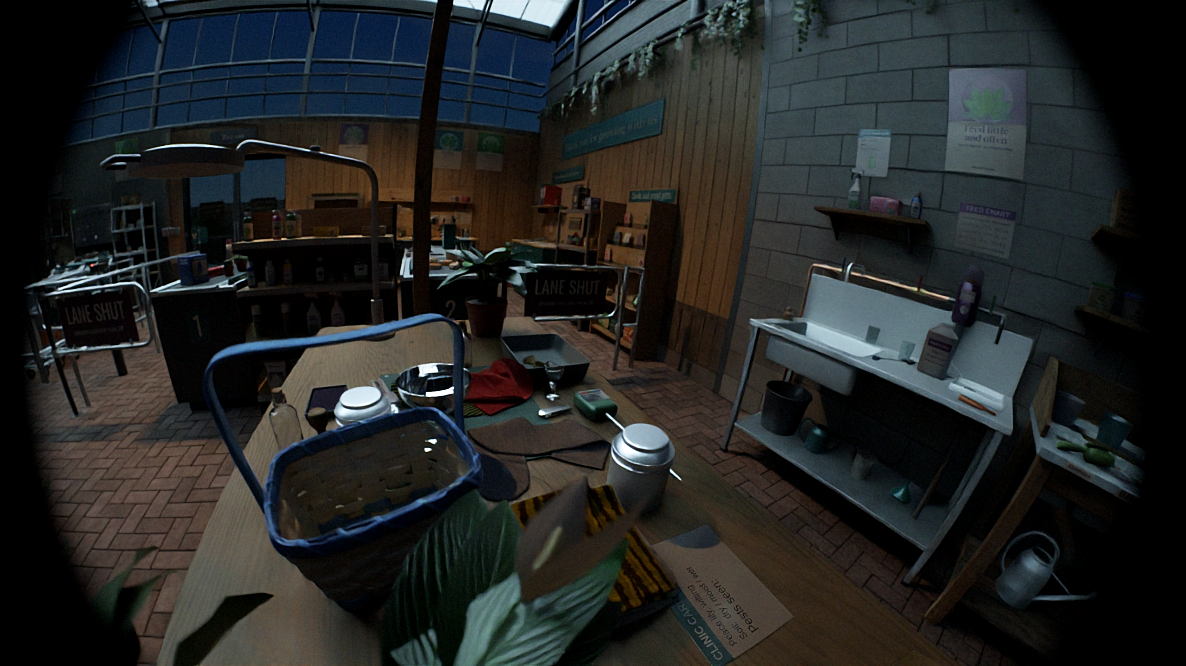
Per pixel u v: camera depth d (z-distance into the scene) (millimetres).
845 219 1820
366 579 210
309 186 4618
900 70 1286
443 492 237
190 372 1506
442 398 410
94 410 1174
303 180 4532
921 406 1487
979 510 1117
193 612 155
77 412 1049
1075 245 724
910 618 899
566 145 5170
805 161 1992
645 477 383
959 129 1107
